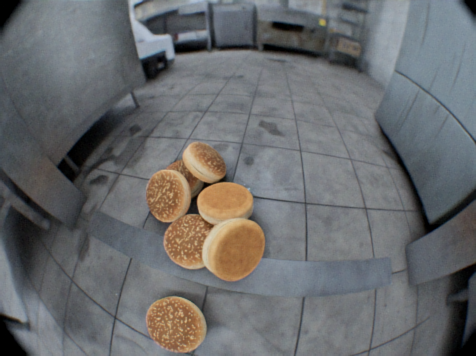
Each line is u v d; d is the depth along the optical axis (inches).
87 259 10.19
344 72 57.77
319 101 30.58
